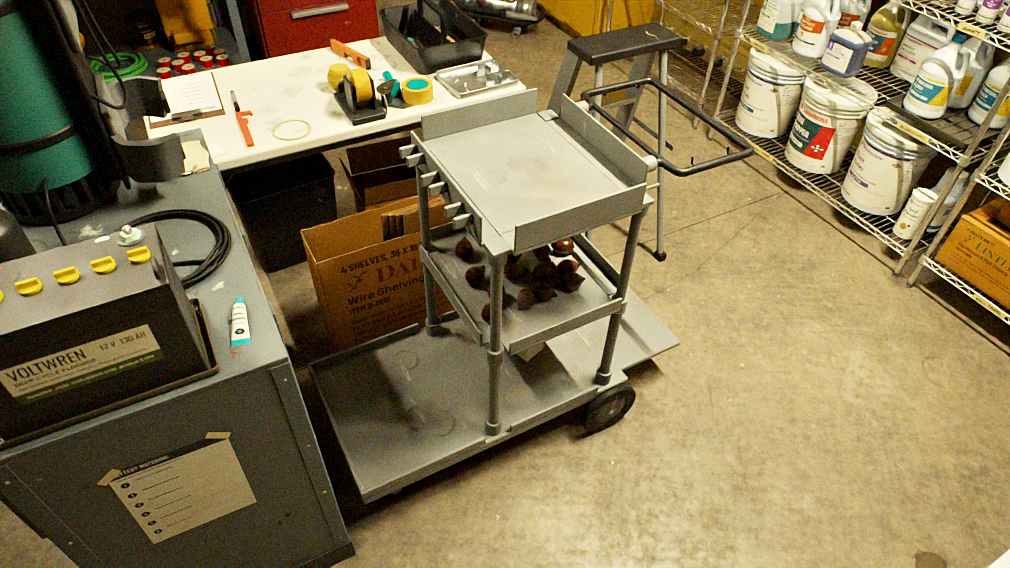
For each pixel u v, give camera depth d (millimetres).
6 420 1016
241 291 1311
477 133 1733
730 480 2013
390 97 2138
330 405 1939
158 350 1078
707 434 2132
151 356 1079
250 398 1217
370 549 1820
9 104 1242
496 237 1428
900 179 2637
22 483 1072
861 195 2762
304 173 2680
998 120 2397
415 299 2283
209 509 1366
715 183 3163
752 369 2335
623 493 1971
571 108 1737
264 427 1288
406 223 2038
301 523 1577
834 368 2350
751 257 2777
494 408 1801
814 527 1909
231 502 1388
